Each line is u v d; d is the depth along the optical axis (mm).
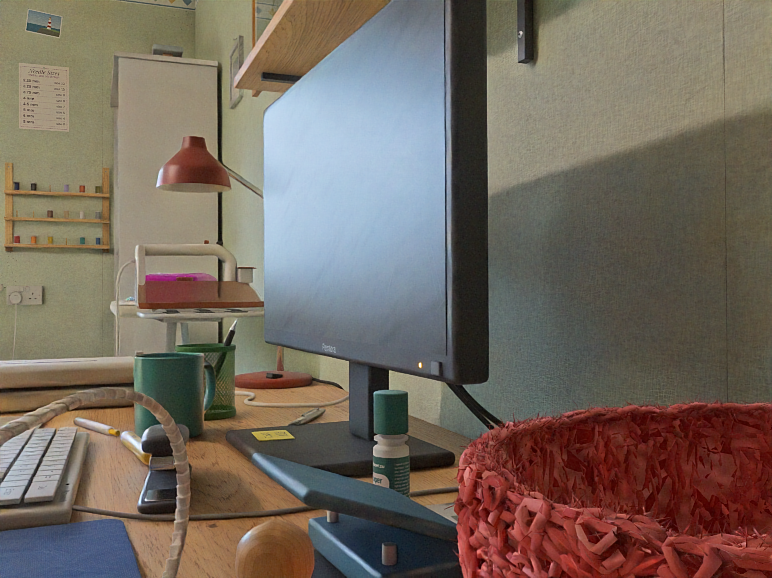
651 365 673
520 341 880
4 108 3414
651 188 672
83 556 474
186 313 1544
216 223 2915
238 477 692
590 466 311
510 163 900
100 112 3562
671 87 649
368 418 783
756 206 566
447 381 563
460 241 553
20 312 3429
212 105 2914
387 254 658
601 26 738
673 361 647
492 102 941
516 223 888
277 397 1227
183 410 869
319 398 1213
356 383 812
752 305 569
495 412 935
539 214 842
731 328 588
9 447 733
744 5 576
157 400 860
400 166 633
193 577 448
